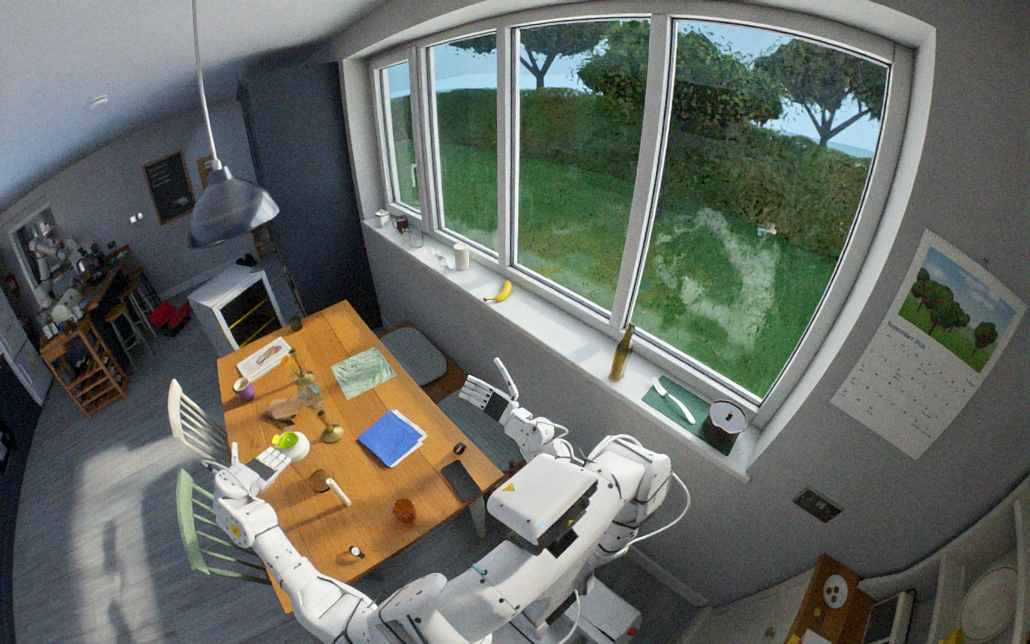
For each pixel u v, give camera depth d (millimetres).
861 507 459
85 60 340
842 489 507
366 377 1414
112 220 2402
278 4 786
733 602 884
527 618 547
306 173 1909
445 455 1122
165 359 2438
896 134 320
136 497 1290
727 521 850
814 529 585
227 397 1264
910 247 303
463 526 1559
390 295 2438
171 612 808
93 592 595
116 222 2457
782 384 759
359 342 1602
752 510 759
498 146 1265
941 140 184
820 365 569
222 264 3832
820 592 462
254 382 1354
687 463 920
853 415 465
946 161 190
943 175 204
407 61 1473
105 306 2126
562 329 1283
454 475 1050
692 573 1066
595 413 1185
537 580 389
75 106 572
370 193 2200
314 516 894
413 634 342
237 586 1090
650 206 934
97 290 1870
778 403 784
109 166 2108
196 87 1651
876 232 439
